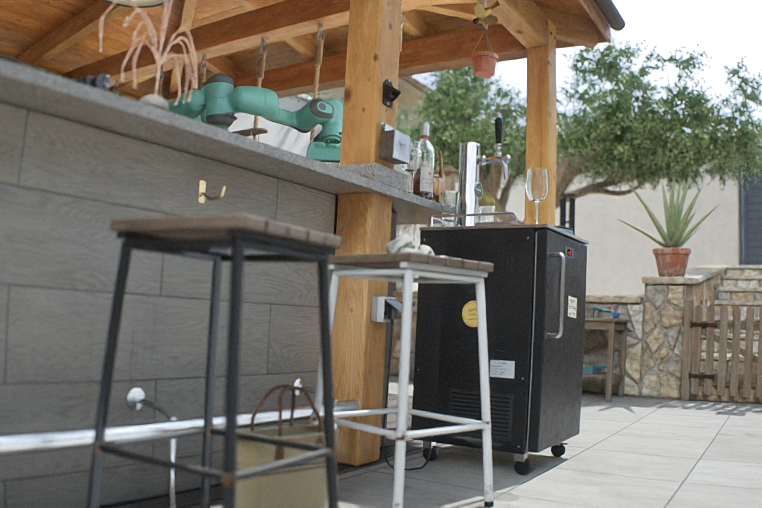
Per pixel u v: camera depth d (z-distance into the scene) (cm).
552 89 386.0
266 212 205.3
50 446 125.7
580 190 836.1
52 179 144.6
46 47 463.8
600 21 386.0
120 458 159.6
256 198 201.6
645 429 319.8
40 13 434.9
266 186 205.2
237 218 111.8
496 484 204.3
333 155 273.8
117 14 425.5
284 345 212.2
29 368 139.5
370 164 224.4
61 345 146.7
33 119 139.9
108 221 157.8
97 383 154.7
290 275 214.7
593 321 448.4
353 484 197.7
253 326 200.6
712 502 179.6
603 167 820.0
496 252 226.2
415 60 431.2
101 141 155.6
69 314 148.6
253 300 200.5
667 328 465.5
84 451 150.8
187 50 415.2
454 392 229.5
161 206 171.6
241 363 196.2
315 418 181.0
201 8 458.2
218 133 163.9
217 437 187.6
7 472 133.3
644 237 965.9
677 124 667.5
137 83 534.5
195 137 162.2
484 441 179.7
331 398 136.3
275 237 121.7
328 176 203.6
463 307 230.9
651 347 469.5
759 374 419.6
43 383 142.5
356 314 226.1
